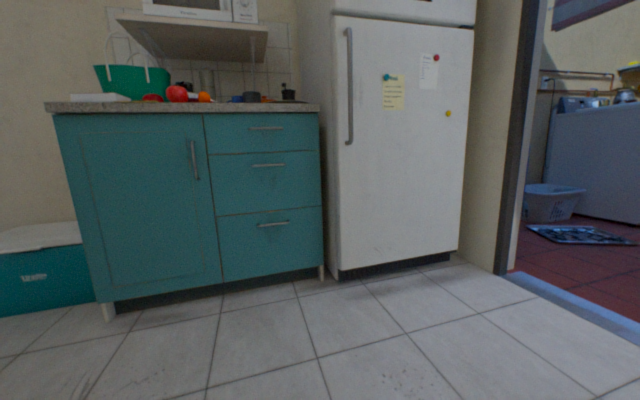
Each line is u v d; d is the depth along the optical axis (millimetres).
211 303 1115
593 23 2179
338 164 1030
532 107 1139
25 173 1289
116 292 983
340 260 1117
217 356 823
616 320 900
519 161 1130
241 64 1471
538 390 666
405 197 1146
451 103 1123
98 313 1079
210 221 1033
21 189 1296
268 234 1112
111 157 895
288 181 1094
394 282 1220
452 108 1130
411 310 1009
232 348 854
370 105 1018
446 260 1342
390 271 1251
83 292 1140
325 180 1219
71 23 1233
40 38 1212
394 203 1136
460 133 1167
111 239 942
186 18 1044
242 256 1097
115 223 936
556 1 1747
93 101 911
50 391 724
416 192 1158
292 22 1510
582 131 2023
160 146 931
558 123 2174
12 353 874
